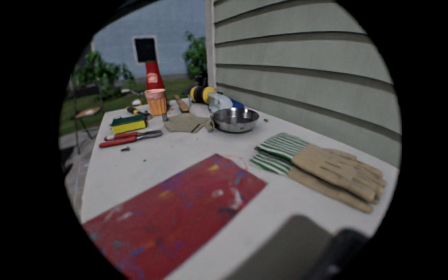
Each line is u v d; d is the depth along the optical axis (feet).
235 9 2.169
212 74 3.209
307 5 1.351
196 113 2.028
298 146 1.111
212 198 0.775
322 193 0.792
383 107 1.089
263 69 2.121
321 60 1.426
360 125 1.309
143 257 0.503
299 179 0.891
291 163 1.009
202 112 2.066
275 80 1.989
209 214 0.691
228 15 2.329
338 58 1.290
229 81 2.827
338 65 1.305
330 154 1.000
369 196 0.660
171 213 0.690
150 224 0.632
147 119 1.817
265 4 1.718
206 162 1.047
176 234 0.599
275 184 0.873
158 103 1.883
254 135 1.439
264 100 2.261
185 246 0.558
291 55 1.687
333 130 1.533
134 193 0.798
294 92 1.795
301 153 1.012
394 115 1.017
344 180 0.768
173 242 0.568
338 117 1.469
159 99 1.859
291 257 0.522
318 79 1.530
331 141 1.332
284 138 1.205
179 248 0.549
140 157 1.110
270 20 1.764
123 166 1.008
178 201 0.754
